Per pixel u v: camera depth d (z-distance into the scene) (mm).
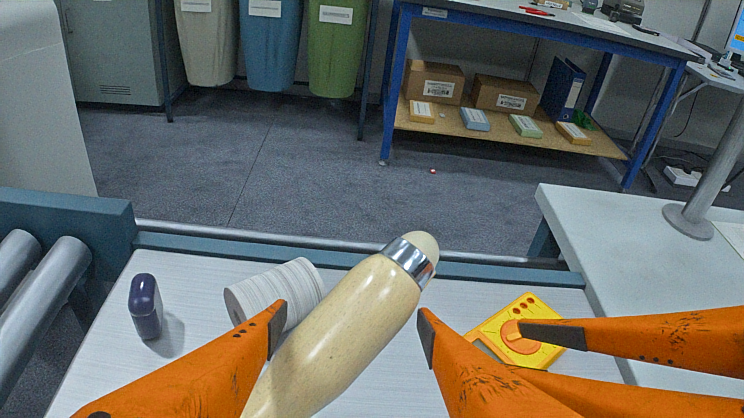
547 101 2476
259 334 140
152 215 1609
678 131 2781
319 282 409
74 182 1074
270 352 153
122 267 522
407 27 1724
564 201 686
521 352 398
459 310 473
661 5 2285
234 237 662
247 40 2028
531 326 223
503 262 692
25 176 936
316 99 2654
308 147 2165
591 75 2572
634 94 2635
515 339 408
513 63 2544
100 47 2012
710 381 420
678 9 2289
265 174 1926
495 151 2389
